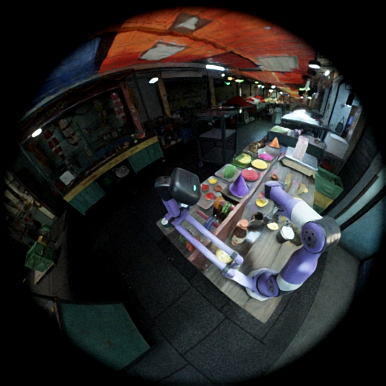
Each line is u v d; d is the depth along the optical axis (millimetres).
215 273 472
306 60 988
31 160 757
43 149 1691
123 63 1273
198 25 561
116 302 742
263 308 316
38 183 1656
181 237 446
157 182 234
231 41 983
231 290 405
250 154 1080
